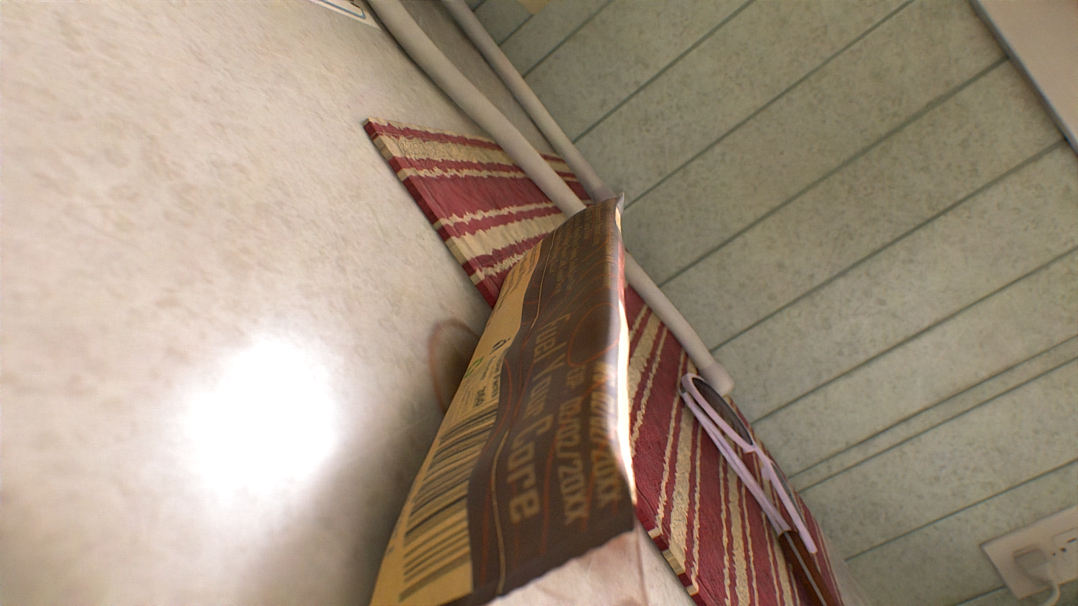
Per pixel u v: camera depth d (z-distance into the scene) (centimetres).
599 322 13.5
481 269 24.2
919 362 61.8
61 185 11.0
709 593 24.3
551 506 9.5
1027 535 61.6
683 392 39.6
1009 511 62.1
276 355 13.0
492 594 9.1
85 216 11.1
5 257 9.5
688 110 63.4
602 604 18.0
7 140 10.7
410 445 14.9
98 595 8.0
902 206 59.8
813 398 65.3
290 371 13.1
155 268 11.7
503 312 18.7
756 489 39.5
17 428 8.3
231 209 14.5
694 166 64.2
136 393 10.0
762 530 37.1
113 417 9.4
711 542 28.0
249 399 11.7
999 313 59.1
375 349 16.0
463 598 9.6
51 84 12.2
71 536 8.1
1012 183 56.9
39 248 10.0
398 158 23.7
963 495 63.1
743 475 39.7
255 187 15.8
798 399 65.9
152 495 9.2
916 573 65.7
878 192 60.1
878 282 61.5
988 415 61.1
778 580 33.6
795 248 63.1
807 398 65.4
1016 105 55.8
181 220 13.0
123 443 9.3
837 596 44.0
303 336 14.0
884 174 59.7
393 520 13.0
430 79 35.5
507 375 14.2
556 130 55.2
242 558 9.8
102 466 8.9
